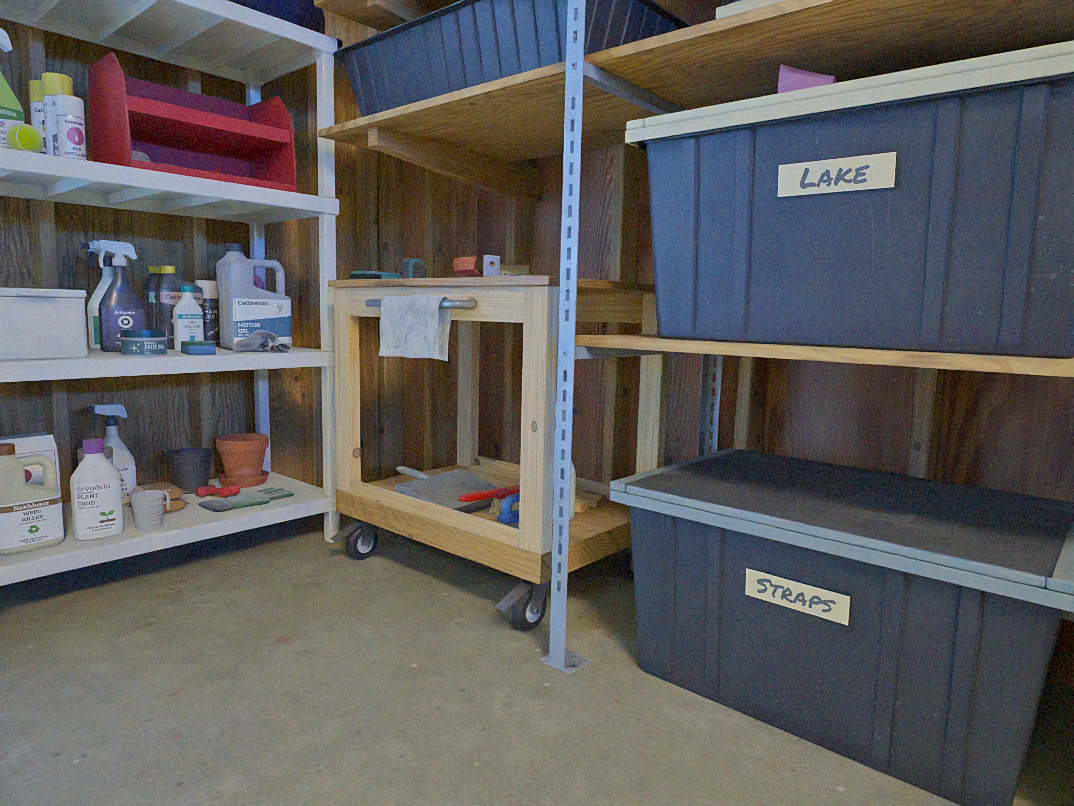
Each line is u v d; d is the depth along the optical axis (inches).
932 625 39.28
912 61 47.42
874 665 41.88
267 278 95.83
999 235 36.32
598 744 45.02
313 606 64.76
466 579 72.19
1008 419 57.18
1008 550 39.37
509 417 89.94
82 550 62.00
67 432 76.46
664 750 44.54
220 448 83.57
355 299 71.39
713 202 46.29
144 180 62.56
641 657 54.16
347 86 101.93
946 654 39.02
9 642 56.34
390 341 63.92
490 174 80.28
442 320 61.02
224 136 75.05
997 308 36.91
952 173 37.07
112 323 69.55
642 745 45.01
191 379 88.50
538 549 57.43
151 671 52.54
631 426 81.83
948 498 50.72
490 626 61.56
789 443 69.54
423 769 42.15
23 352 58.39
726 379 73.41
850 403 65.35
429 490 75.72
